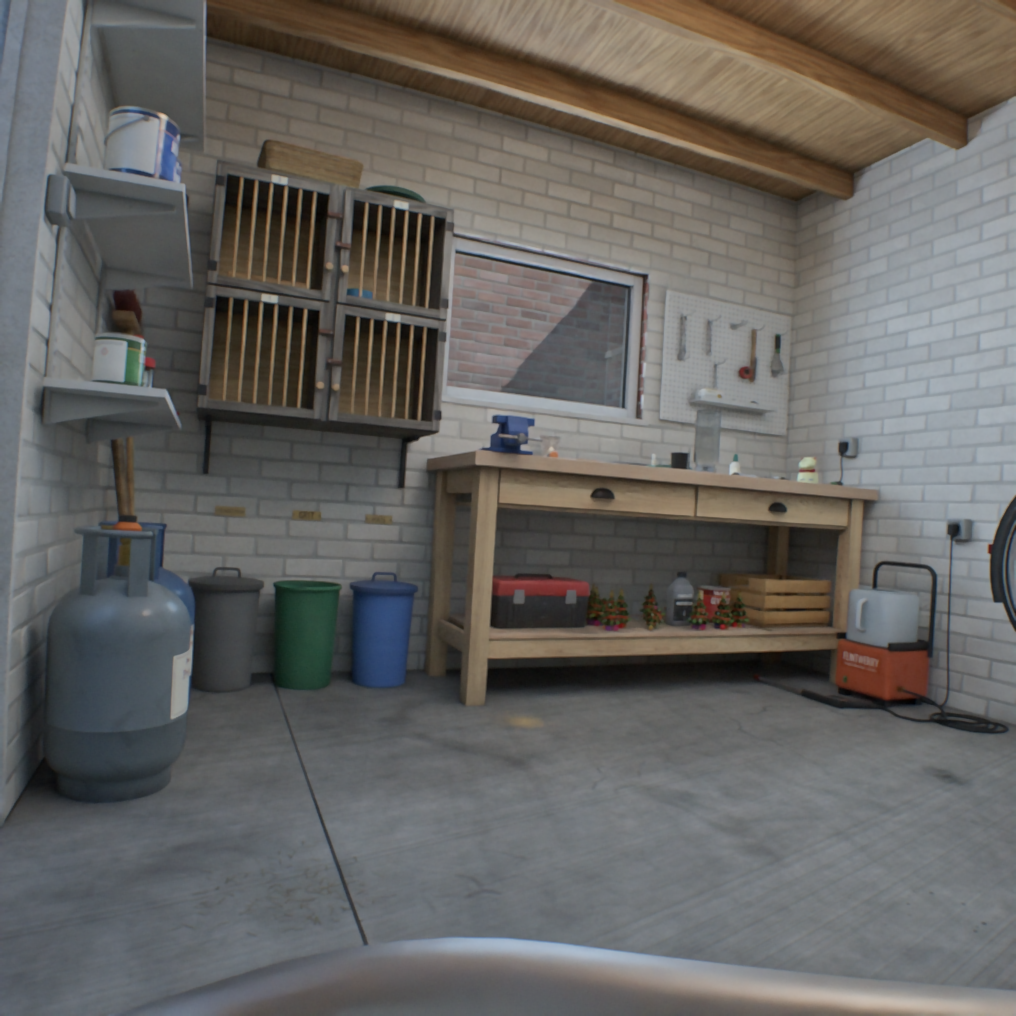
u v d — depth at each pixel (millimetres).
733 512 2934
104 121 1891
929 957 1099
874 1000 79
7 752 1369
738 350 3587
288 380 2779
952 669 2807
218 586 2423
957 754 2200
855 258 3382
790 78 2524
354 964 89
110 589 1536
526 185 3164
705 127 3063
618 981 85
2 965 937
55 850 1273
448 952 91
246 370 2720
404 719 2286
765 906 1250
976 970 1063
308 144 2803
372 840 1429
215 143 2671
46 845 1288
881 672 2780
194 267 2651
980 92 2667
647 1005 82
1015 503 2208
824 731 2409
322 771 1787
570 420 3259
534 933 1135
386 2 2431
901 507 3079
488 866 1352
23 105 1337
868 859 1450
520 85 2729
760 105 2911
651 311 3417
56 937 1016
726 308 3556
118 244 1873
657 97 2914
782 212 3725
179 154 2622
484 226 3090
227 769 1750
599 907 1225
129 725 1494
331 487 2855
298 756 1881
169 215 1662
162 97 1946
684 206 3485
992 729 2489
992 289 2739
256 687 2549
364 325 2774
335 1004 83
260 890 1206
